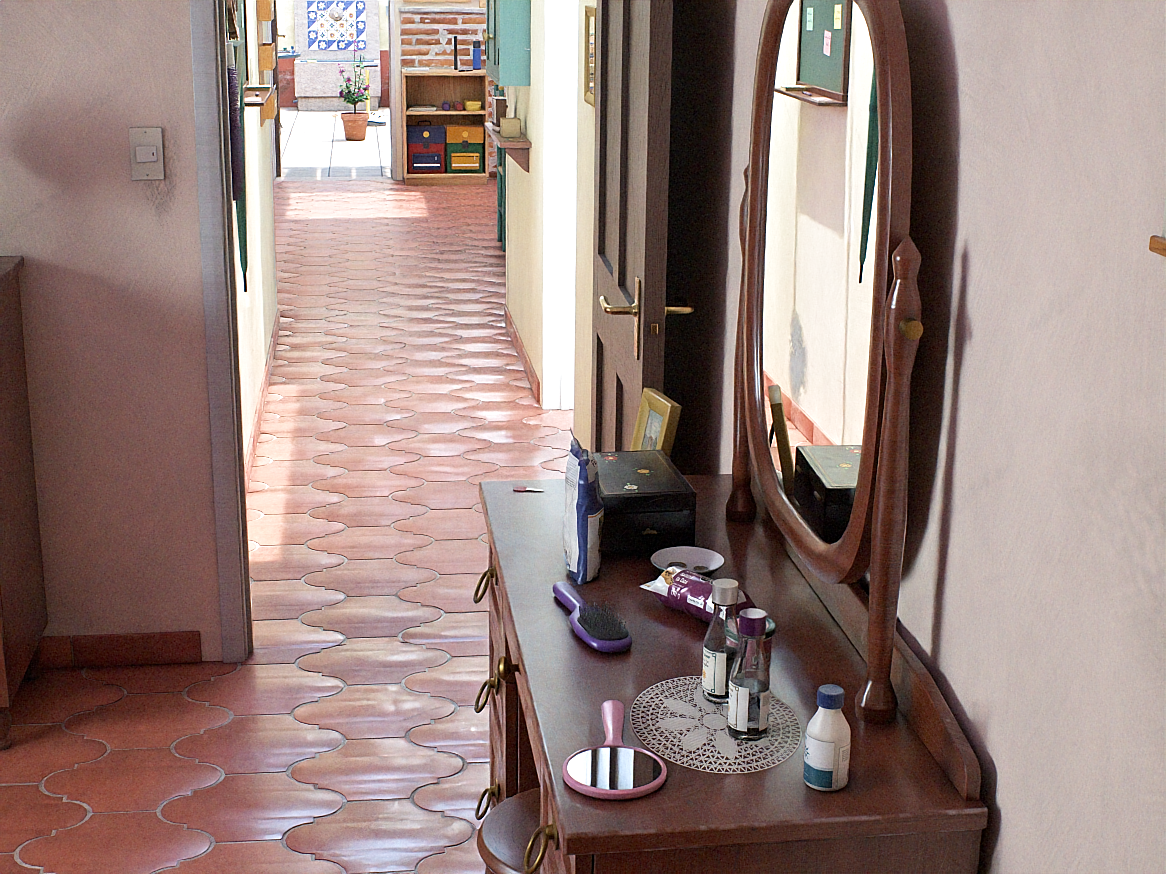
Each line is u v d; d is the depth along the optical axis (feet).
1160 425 4.550
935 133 6.279
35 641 12.268
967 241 5.980
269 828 10.594
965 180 5.982
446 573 15.024
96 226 12.036
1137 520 4.702
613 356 11.360
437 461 18.318
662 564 7.950
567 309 20.081
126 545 12.737
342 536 15.932
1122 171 4.734
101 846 10.337
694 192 10.849
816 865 5.792
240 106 15.139
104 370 12.338
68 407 12.379
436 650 13.361
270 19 21.148
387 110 58.996
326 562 15.248
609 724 6.299
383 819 10.730
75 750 11.583
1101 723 4.966
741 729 6.211
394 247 31.545
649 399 9.162
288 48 59.294
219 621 13.010
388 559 15.346
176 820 10.669
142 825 10.599
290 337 24.101
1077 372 5.080
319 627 13.805
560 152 19.577
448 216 35.310
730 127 9.748
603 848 5.604
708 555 8.014
